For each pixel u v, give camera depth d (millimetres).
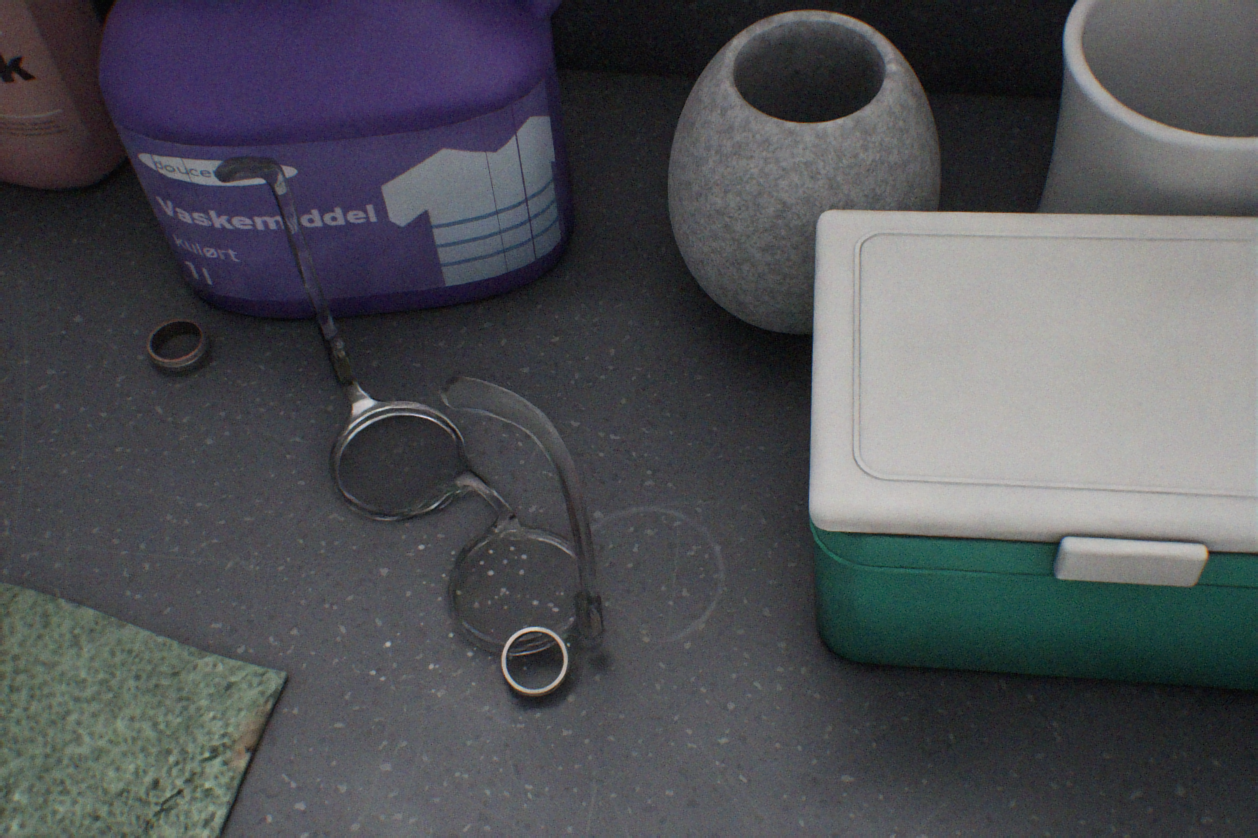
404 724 478
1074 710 470
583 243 595
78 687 489
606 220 602
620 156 623
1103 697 472
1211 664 454
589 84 649
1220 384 419
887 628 454
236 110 496
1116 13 496
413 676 487
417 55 493
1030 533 400
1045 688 475
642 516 519
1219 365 423
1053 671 468
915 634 456
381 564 513
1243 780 455
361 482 533
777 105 537
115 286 593
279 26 487
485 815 459
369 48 490
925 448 412
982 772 460
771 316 526
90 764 474
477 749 472
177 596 510
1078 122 475
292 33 487
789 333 545
